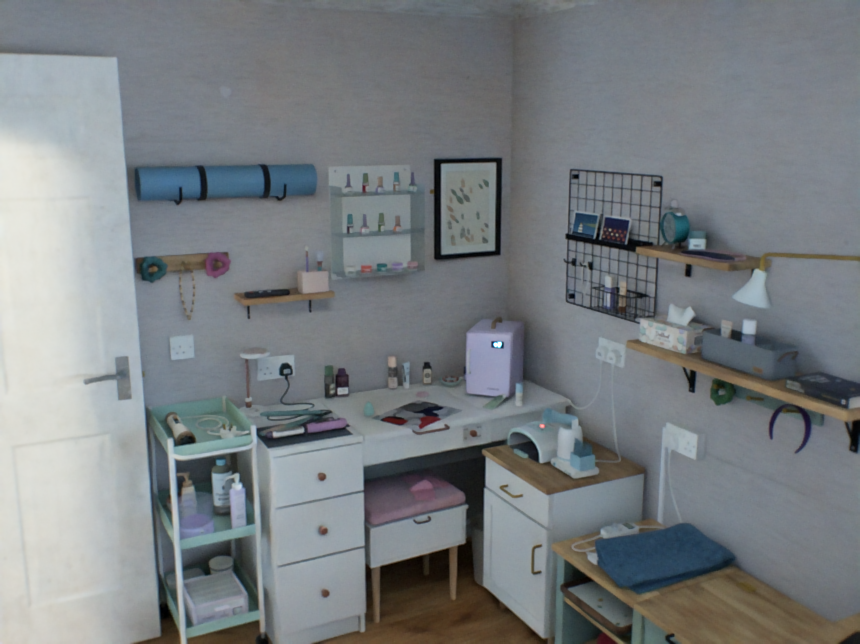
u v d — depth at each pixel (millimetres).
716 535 2856
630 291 3069
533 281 3646
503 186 3713
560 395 3487
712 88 2678
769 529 2656
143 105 3003
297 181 3167
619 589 2629
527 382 3695
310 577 3080
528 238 3647
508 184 3723
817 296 2418
